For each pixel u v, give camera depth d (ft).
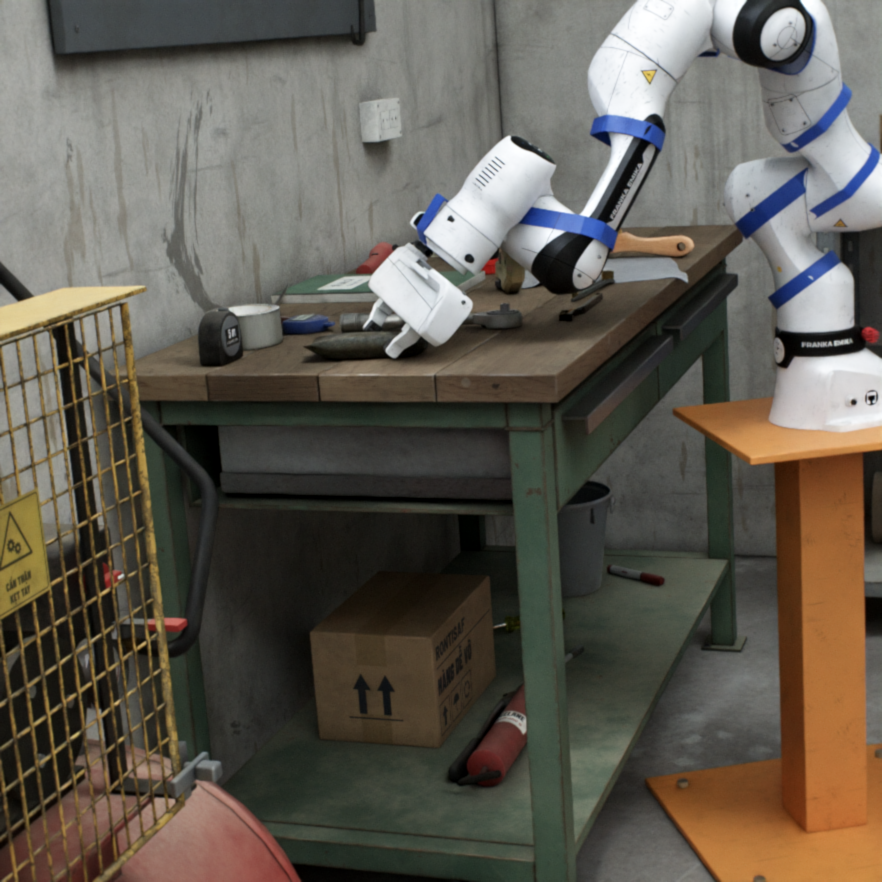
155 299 7.944
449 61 11.877
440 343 7.011
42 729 3.932
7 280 5.396
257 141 8.964
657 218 12.818
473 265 7.141
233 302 8.719
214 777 4.308
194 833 4.901
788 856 8.455
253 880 4.933
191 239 8.276
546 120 12.905
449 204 7.152
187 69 8.216
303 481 7.474
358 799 8.077
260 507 7.533
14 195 6.837
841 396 8.119
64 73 7.178
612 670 9.447
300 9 9.281
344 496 7.569
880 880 8.163
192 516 8.321
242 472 7.583
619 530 13.523
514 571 11.269
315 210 9.697
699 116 12.534
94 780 4.563
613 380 7.744
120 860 4.044
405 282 7.254
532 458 6.907
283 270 9.294
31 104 6.945
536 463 6.907
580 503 11.008
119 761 4.040
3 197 6.764
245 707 8.910
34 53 6.961
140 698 4.134
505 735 8.249
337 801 8.072
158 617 4.212
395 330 7.907
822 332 8.079
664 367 9.081
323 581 9.872
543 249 7.185
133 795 4.455
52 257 7.107
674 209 12.760
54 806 4.422
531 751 7.233
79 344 5.357
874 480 11.814
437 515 11.753
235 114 8.714
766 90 7.690
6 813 3.597
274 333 7.722
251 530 8.952
